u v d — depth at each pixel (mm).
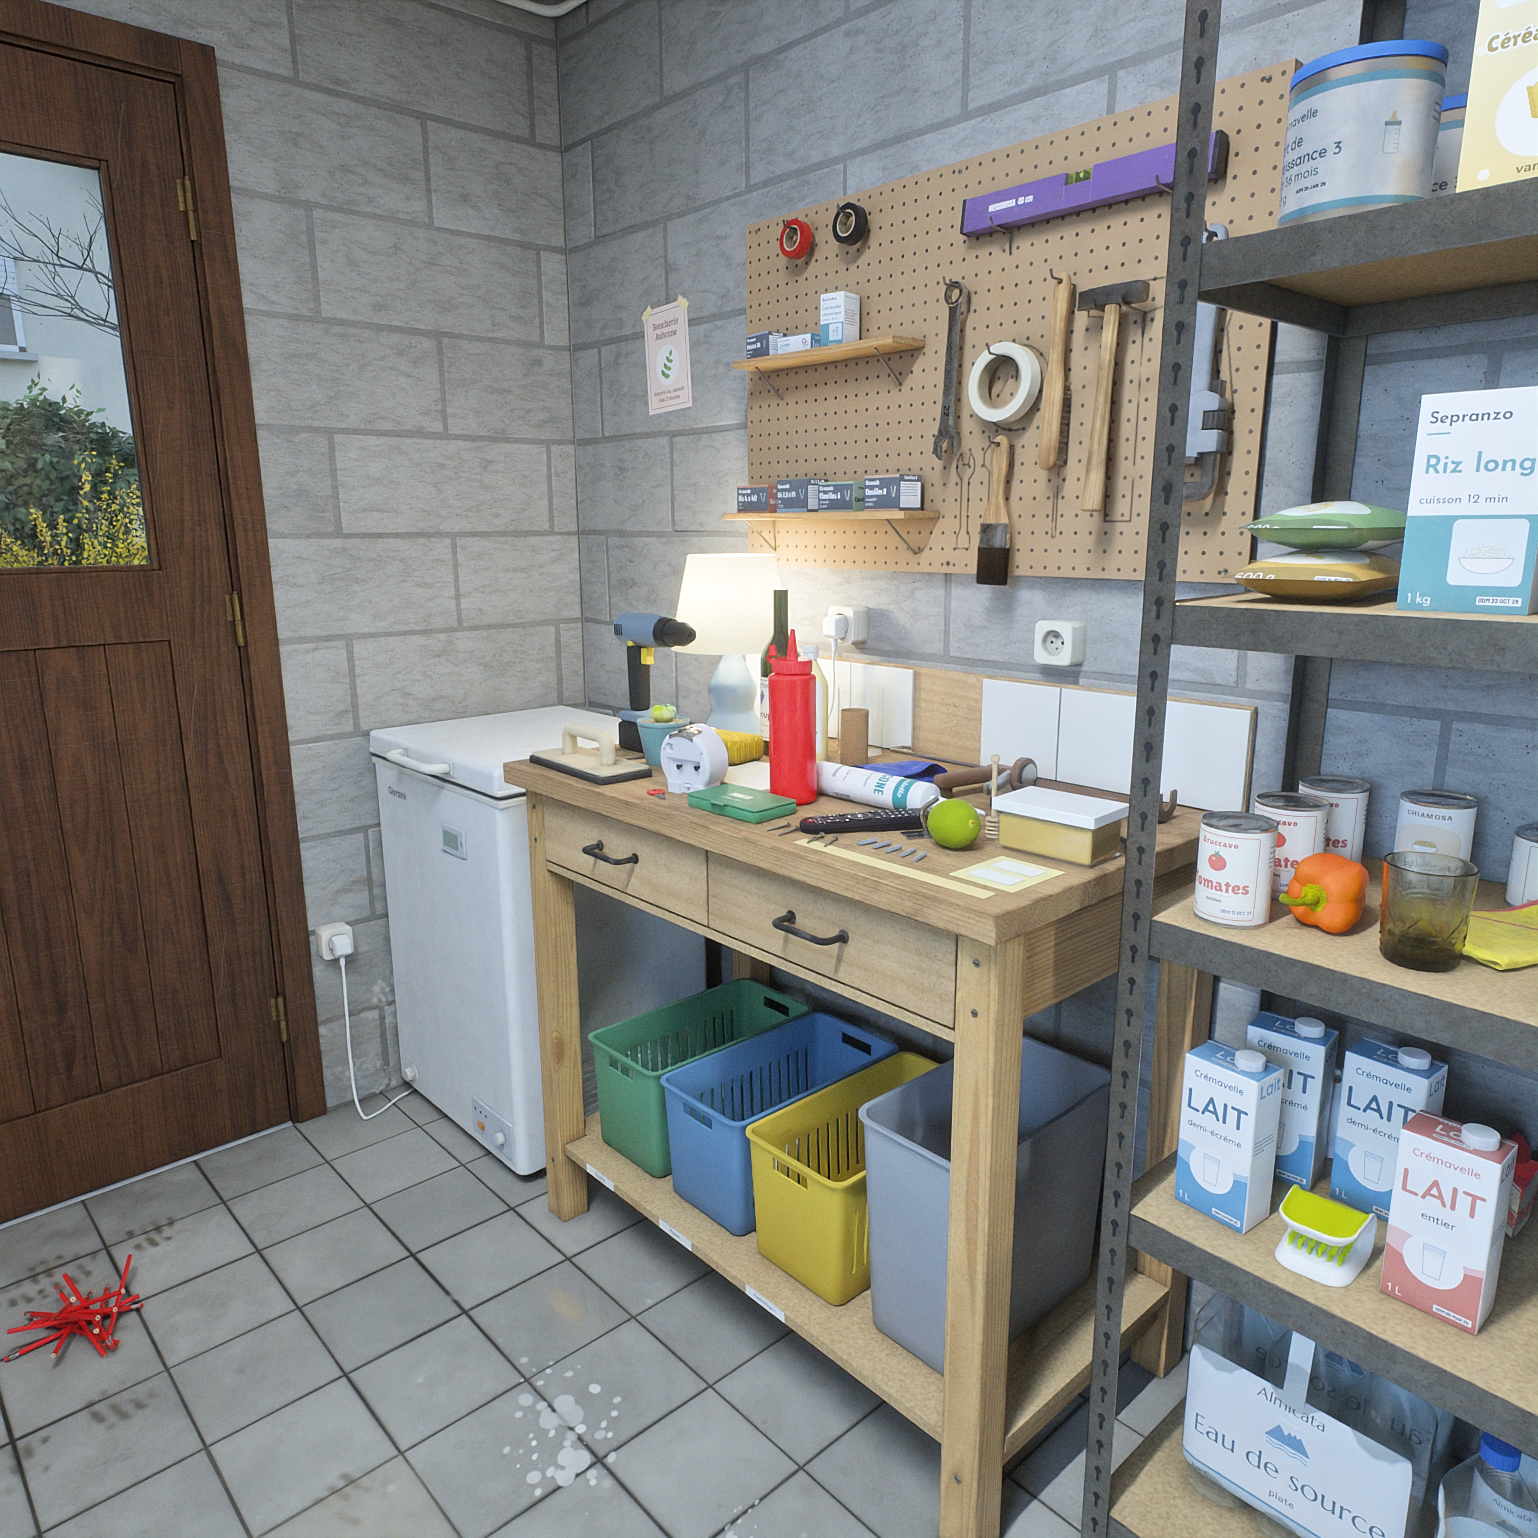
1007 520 1674
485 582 2521
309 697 2296
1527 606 954
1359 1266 1176
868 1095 1881
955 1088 1275
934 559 1838
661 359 2331
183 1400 1664
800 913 1431
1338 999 1062
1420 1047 1415
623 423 2466
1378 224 939
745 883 1507
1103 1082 1628
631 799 1645
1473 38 1218
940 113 1735
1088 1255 1649
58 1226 2074
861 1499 1484
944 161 1742
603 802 1684
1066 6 1556
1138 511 1557
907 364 1819
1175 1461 1446
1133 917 1210
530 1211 2104
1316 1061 1282
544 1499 1488
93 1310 1777
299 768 2305
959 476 1775
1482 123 933
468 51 2308
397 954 2456
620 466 2501
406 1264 1958
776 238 1995
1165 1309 1663
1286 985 1098
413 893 2338
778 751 1586
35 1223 2084
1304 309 1261
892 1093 1563
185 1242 2024
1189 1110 1267
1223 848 1155
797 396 2016
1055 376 1570
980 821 1513
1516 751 1287
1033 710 1744
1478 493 965
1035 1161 1483
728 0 2034
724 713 2046
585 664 2734
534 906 1965
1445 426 975
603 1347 1758
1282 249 998
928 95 1747
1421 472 994
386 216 2249
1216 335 1440
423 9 2234
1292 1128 1314
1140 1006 1221
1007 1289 1327
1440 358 1285
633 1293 1880
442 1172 2234
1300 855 1237
